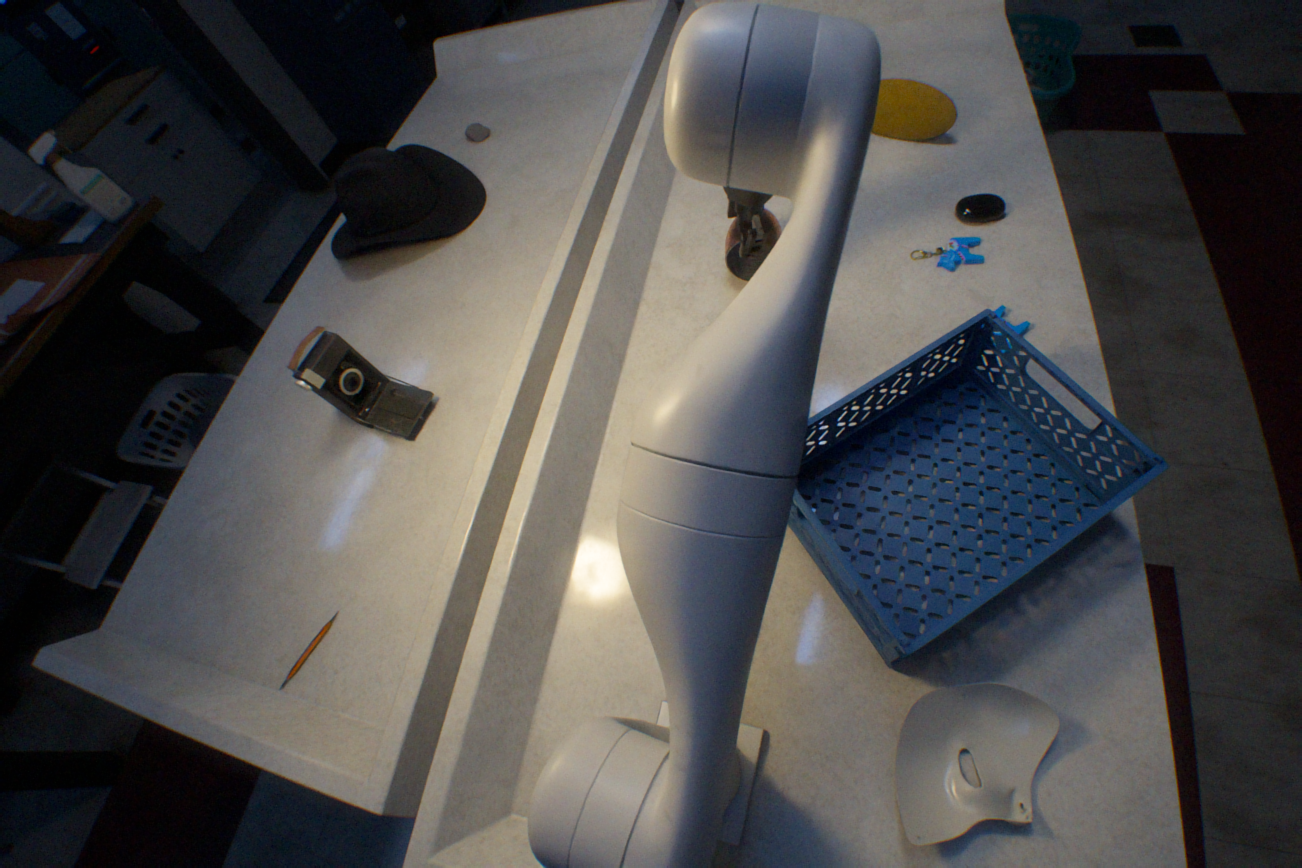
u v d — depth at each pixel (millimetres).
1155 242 1705
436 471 833
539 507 689
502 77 1437
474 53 1480
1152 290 1624
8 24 2871
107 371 2177
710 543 251
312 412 960
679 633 257
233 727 619
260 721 639
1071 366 692
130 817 1509
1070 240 787
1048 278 764
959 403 694
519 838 548
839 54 234
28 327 1281
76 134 2530
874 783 528
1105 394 664
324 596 770
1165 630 1197
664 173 1024
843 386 752
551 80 1363
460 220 1118
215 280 2891
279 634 756
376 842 1346
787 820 528
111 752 1615
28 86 3019
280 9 2409
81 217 1559
